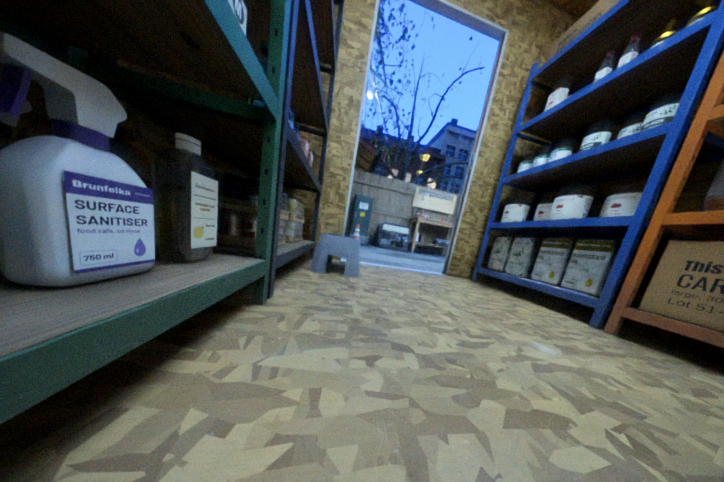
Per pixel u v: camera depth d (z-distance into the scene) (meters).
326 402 0.255
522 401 0.318
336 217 1.409
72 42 0.336
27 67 0.156
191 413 0.213
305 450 0.197
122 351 0.172
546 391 0.354
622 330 0.863
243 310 0.459
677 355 0.663
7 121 0.234
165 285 0.238
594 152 0.908
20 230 0.168
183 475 0.164
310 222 1.385
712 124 0.660
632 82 0.911
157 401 0.220
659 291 0.687
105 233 0.208
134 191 0.229
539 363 0.450
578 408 0.325
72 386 0.220
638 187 1.019
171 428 0.196
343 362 0.338
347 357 0.353
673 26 0.945
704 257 0.612
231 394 0.243
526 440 0.250
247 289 0.592
